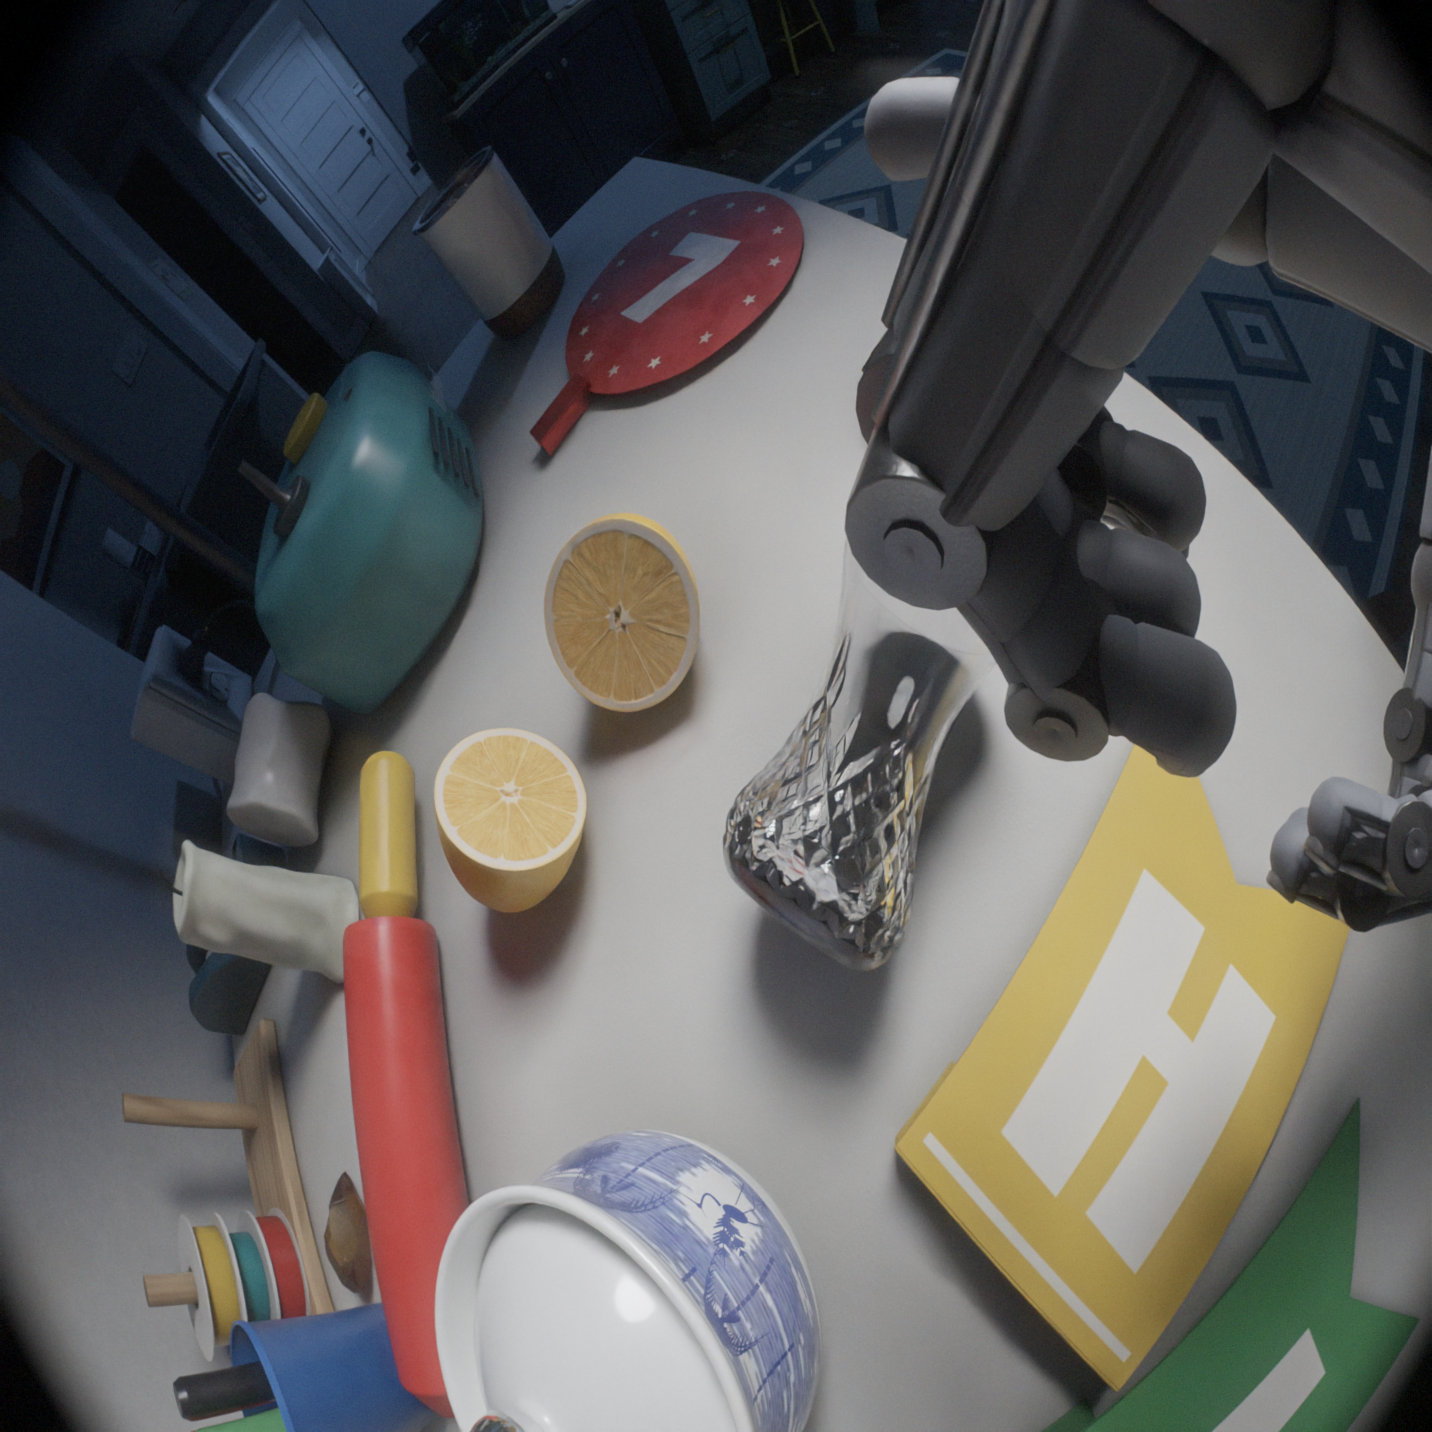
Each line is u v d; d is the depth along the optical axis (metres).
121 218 1.036
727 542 0.234
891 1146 0.144
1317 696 0.116
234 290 3.900
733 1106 0.167
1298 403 0.686
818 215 0.283
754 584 0.222
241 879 0.208
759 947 0.180
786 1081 0.163
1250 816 0.121
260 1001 0.309
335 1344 0.132
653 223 0.359
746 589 0.223
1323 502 0.629
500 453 0.338
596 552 0.187
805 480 0.227
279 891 0.229
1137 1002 0.119
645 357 0.290
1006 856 0.156
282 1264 0.196
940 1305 0.122
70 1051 0.174
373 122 3.930
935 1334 0.119
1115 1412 0.077
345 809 0.308
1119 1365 0.082
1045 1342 0.104
